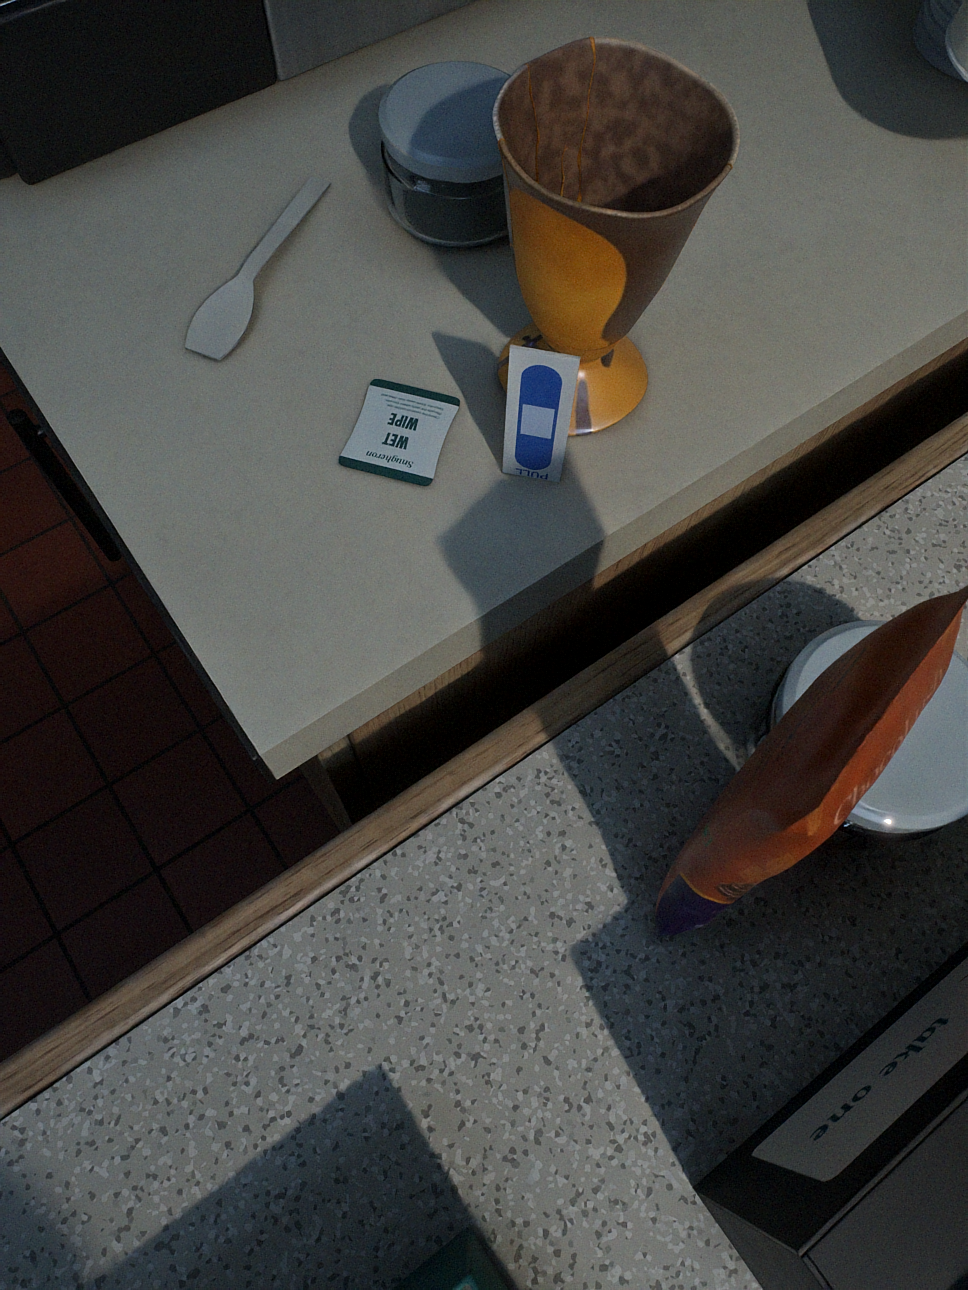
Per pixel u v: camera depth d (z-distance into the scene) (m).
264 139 0.538
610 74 0.371
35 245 0.498
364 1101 0.332
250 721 0.390
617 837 0.374
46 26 0.458
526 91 0.361
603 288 0.369
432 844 0.371
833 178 0.539
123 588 1.423
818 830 0.199
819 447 0.533
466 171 0.455
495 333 0.482
